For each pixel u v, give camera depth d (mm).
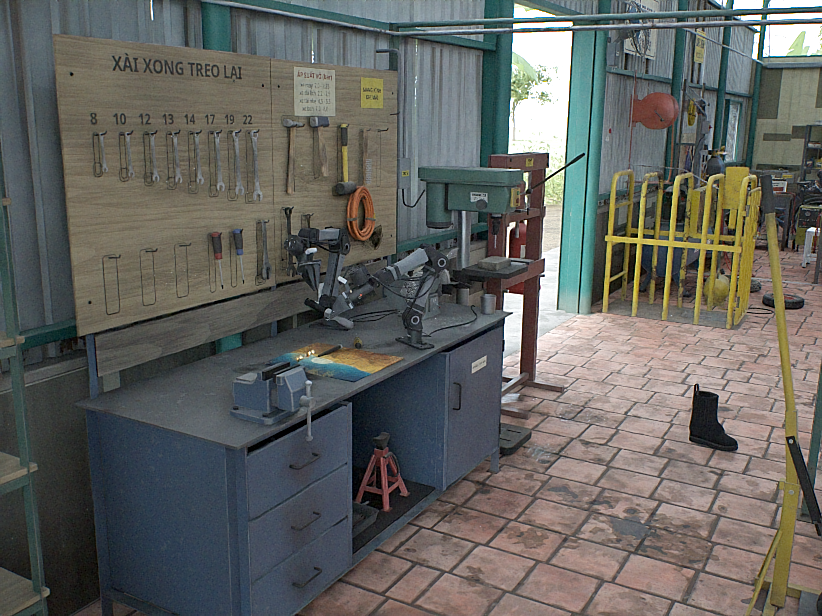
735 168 7593
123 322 2820
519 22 3910
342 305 3298
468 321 3890
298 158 3537
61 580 2943
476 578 3275
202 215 3082
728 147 14540
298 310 3695
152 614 2773
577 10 6936
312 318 4067
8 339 2109
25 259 2740
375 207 4122
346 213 3906
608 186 8393
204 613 2695
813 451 3765
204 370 3092
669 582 3266
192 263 3069
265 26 3611
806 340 6914
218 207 3151
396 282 3809
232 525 2505
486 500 3945
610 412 5153
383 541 3270
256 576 2578
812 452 3768
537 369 6016
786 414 2906
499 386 4120
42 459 2809
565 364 6156
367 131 3909
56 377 2815
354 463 3950
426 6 4779
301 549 2785
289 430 3049
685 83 9901
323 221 3754
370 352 3344
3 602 2249
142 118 2779
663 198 10013
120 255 2700
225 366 3145
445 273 4062
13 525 2743
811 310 8019
